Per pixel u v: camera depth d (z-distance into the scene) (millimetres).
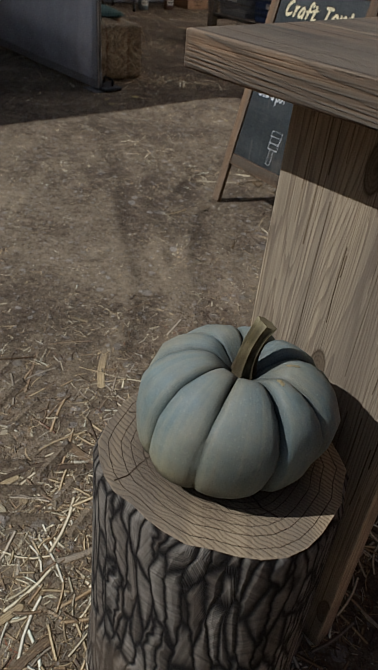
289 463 610
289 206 733
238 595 640
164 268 2040
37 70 4201
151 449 643
